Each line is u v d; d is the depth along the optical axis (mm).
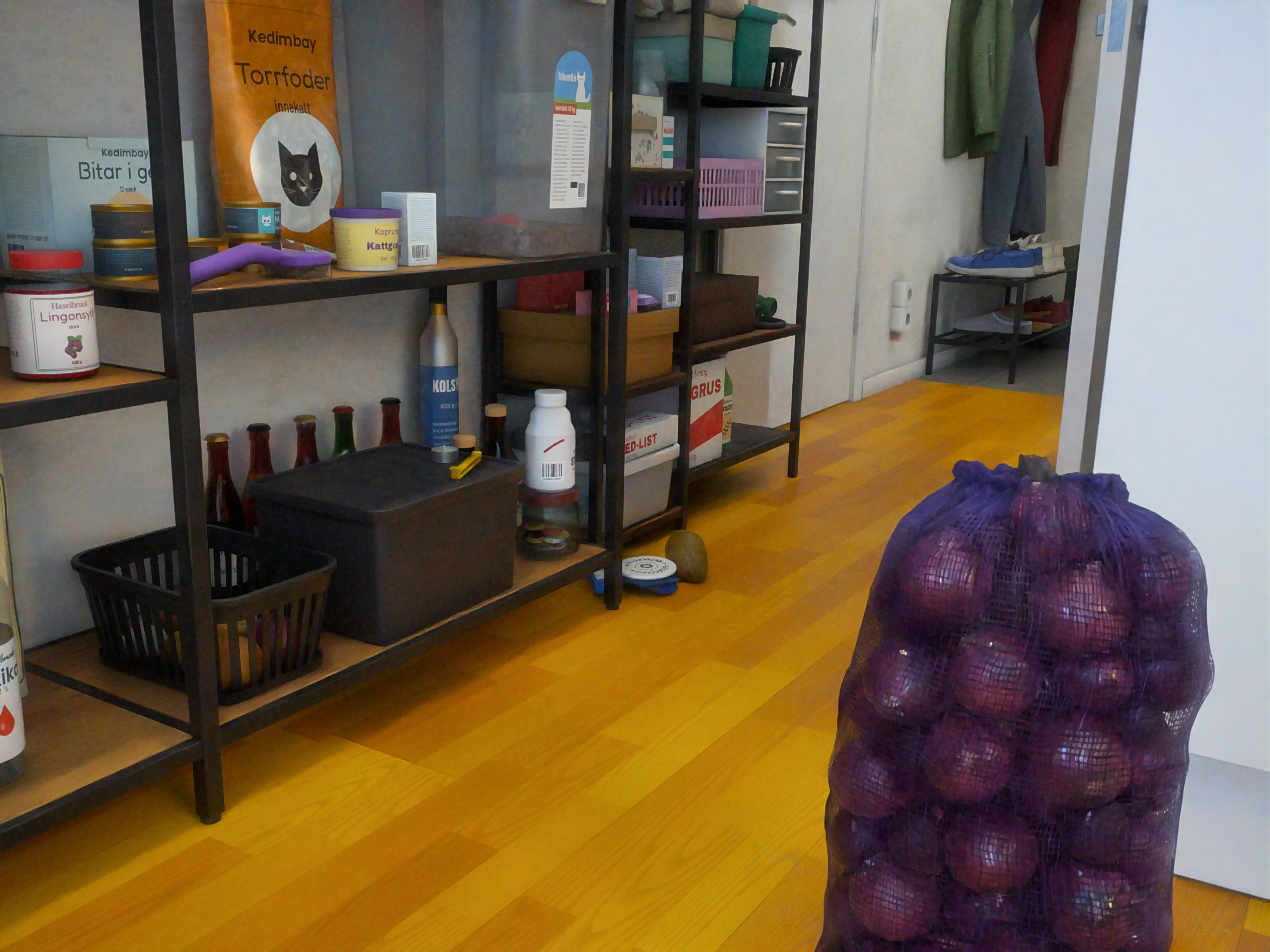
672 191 2291
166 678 1400
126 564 1511
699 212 2275
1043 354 4788
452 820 1334
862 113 3498
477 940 1131
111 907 1168
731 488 2717
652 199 2447
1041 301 4669
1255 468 1094
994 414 3601
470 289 2150
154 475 1651
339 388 1917
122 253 1276
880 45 3498
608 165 2001
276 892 1197
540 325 2140
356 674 1472
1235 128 1051
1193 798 1232
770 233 3115
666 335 2253
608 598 1962
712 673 1733
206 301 1209
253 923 1148
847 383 3704
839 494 2689
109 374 1205
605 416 2306
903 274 3968
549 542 1882
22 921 1144
